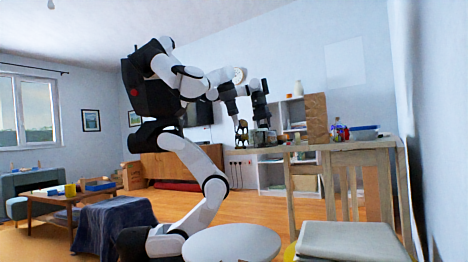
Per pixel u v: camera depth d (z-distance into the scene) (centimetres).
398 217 199.0
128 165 432.6
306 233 68.3
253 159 358.8
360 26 271.5
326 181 94.1
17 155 388.8
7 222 289.6
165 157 401.5
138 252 121.7
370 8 265.0
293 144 112.5
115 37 367.1
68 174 449.0
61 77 450.8
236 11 324.3
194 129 420.5
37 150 411.7
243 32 356.2
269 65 336.3
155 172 418.1
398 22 116.5
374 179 174.7
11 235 241.6
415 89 73.1
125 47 408.0
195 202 312.2
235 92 116.7
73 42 369.8
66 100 455.2
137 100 119.1
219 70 107.1
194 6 302.7
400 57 125.5
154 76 115.2
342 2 280.3
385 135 103.0
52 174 354.9
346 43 280.5
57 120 448.6
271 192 308.2
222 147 384.9
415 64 67.8
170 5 295.4
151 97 117.8
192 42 412.4
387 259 50.3
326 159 93.7
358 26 272.6
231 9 318.0
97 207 176.6
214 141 397.5
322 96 92.0
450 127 34.9
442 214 46.6
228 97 115.1
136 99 119.1
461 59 27.2
